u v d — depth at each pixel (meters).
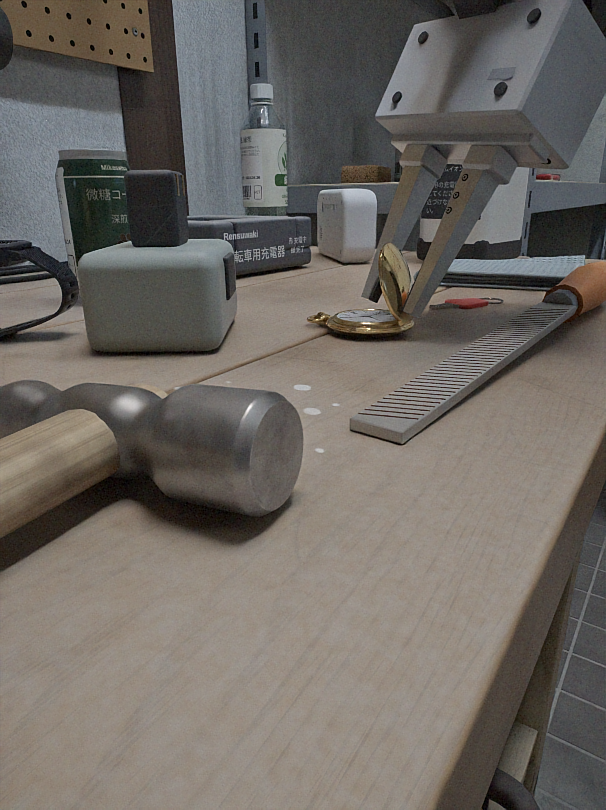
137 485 0.152
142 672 0.092
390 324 0.299
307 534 0.129
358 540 0.127
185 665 0.094
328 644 0.098
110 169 0.378
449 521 0.134
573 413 0.197
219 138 0.848
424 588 0.111
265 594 0.110
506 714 0.114
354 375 0.242
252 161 0.765
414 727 0.082
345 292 0.445
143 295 0.264
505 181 0.274
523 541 0.126
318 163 1.068
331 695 0.088
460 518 0.135
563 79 0.247
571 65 0.246
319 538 0.128
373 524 0.133
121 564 0.120
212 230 0.485
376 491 0.148
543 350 0.276
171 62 0.745
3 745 0.080
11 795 0.074
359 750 0.079
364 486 0.150
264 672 0.092
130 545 0.126
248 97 0.882
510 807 0.167
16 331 0.304
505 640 0.099
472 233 0.570
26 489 0.118
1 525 0.114
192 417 0.127
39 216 0.643
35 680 0.091
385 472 0.158
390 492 0.147
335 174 1.123
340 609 0.106
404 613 0.105
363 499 0.144
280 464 0.132
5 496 0.114
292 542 0.126
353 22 1.075
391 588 0.111
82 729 0.083
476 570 0.116
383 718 0.084
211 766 0.077
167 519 0.136
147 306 0.266
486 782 0.108
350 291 0.450
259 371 0.249
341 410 0.203
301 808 0.072
